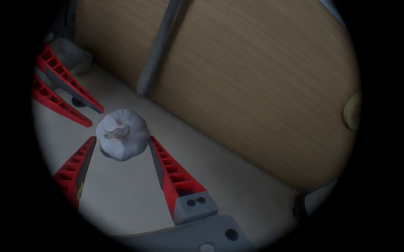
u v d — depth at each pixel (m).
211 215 0.070
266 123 0.431
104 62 0.505
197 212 0.066
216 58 0.377
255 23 0.310
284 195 0.493
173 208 0.076
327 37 0.274
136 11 0.375
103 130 0.119
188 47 0.385
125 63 0.477
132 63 0.468
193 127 0.533
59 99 0.110
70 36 1.761
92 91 0.432
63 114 0.112
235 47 0.349
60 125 0.317
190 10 0.336
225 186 0.420
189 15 0.343
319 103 0.350
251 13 0.302
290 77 0.344
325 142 0.399
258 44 0.330
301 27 0.283
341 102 0.328
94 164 0.303
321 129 0.383
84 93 0.133
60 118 0.328
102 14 0.408
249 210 0.395
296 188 0.543
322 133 0.388
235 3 0.301
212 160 0.467
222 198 0.389
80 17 0.436
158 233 0.051
